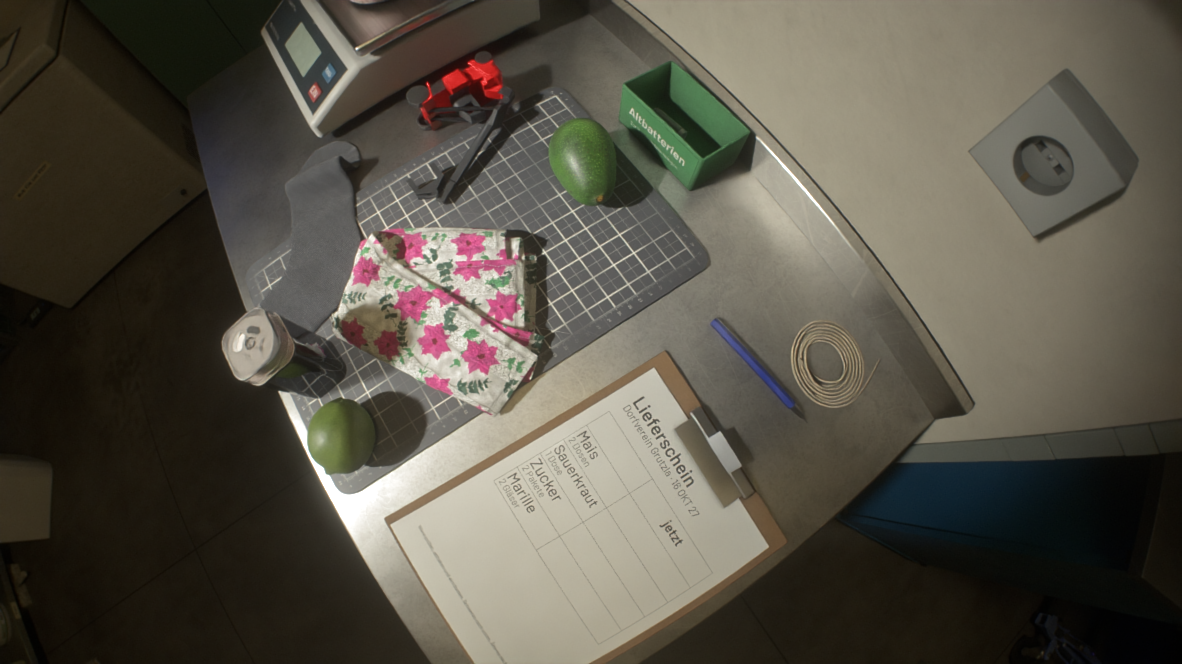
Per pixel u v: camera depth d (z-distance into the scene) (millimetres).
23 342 1310
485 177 479
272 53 493
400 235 443
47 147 831
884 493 1013
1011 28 184
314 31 456
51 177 904
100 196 1092
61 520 1146
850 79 324
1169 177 140
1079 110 156
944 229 326
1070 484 507
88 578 1102
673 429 417
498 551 392
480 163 484
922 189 325
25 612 1034
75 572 1103
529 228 465
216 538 1166
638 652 374
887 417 424
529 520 398
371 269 415
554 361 433
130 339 1314
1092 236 206
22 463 1054
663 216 469
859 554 1170
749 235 469
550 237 462
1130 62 130
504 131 494
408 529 395
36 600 1058
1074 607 1081
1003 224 270
